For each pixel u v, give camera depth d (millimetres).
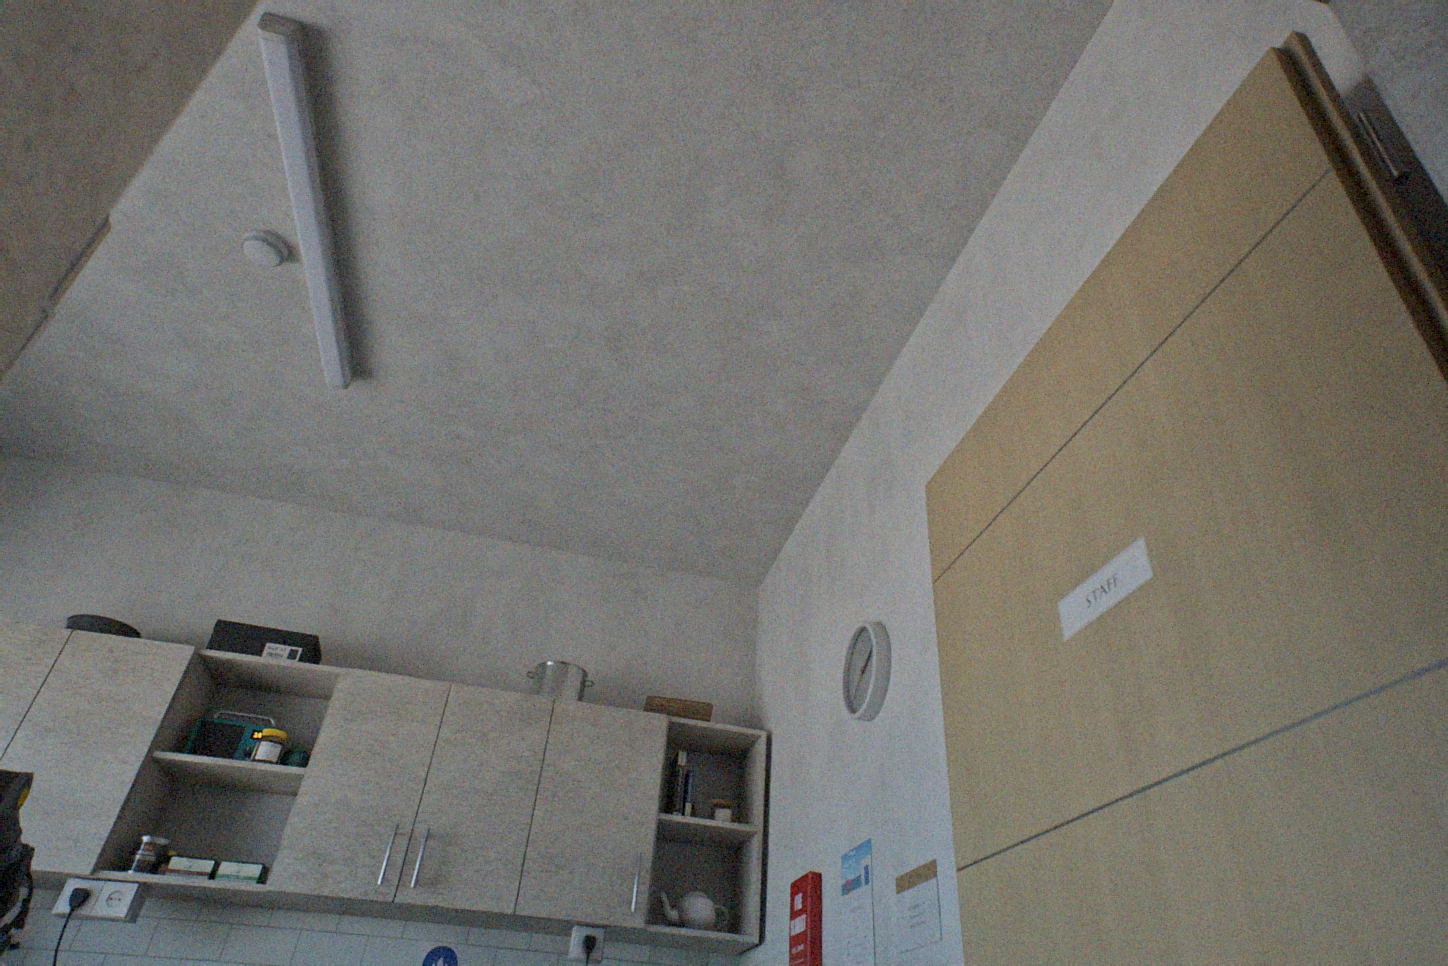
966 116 2049
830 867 2432
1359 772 798
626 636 3644
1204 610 1015
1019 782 1316
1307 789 844
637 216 2334
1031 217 1997
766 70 1989
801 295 2520
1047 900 1198
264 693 3177
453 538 3698
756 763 3232
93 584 3263
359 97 2113
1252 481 983
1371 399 858
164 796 2905
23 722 2693
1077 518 1298
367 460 3328
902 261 2399
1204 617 1013
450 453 3257
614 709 3134
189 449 3344
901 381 2625
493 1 1908
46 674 2776
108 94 445
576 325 2676
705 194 2265
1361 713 806
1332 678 840
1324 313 934
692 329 2658
